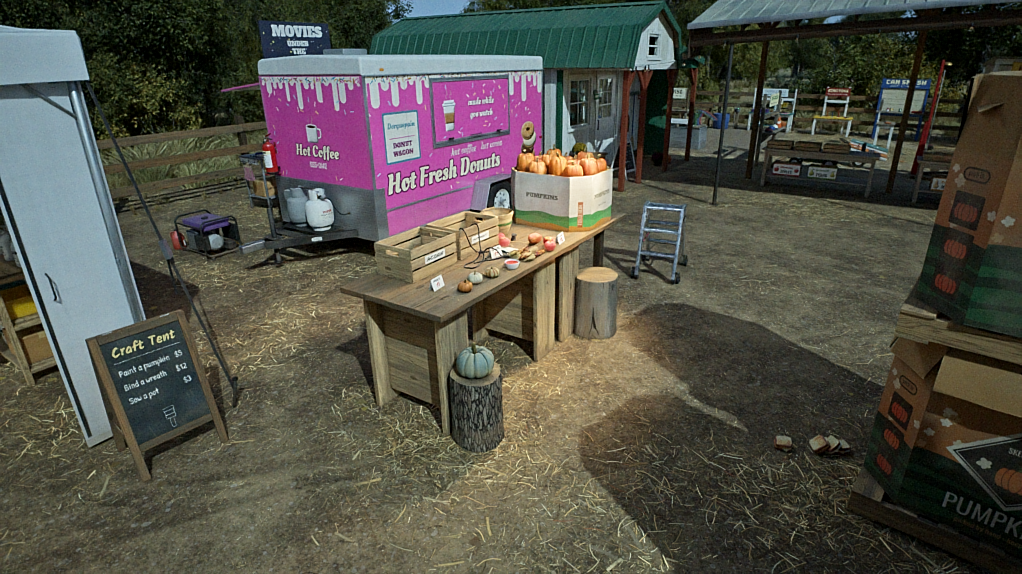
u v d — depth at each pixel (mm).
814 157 9698
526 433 3518
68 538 2721
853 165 12119
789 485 3054
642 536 2740
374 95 5908
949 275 2353
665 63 10474
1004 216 2102
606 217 4764
